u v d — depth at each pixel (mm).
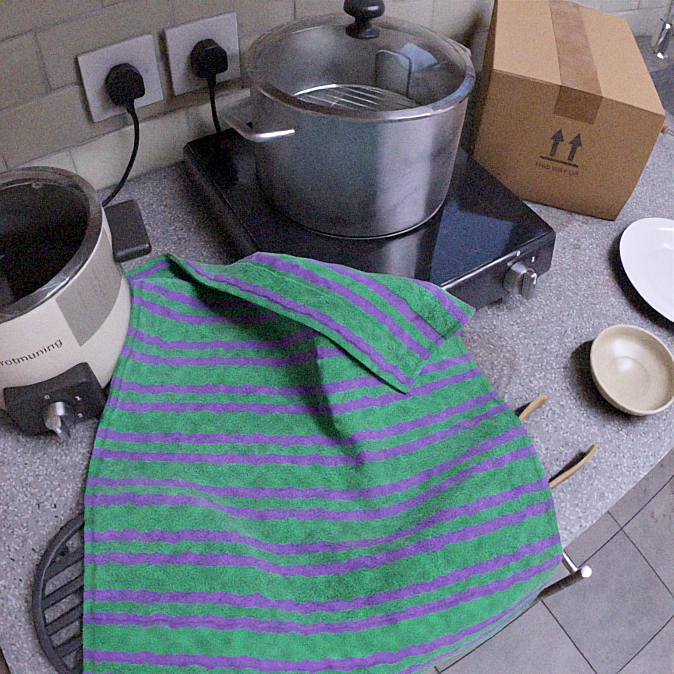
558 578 1166
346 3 458
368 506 434
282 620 367
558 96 564
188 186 692
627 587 1129
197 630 353
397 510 433
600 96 544
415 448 469
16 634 352
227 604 366
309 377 495
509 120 607
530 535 404
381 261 526
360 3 453
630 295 586
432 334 499
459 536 396
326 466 458
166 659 337
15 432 472
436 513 412
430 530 400
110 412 473
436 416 489
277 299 493
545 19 674
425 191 521
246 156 626
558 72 572
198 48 592
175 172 710
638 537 1213
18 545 403
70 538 402
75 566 397
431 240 544
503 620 394
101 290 437
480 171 616
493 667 1036
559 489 444
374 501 435
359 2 454
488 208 576
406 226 544
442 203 580
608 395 474
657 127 544
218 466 456
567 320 563
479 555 393
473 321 562
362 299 475
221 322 552
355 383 479
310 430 480
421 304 486
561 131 593
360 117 436
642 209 683
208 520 408
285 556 408
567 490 443
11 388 424
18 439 467
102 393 473
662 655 991
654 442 468
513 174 659
